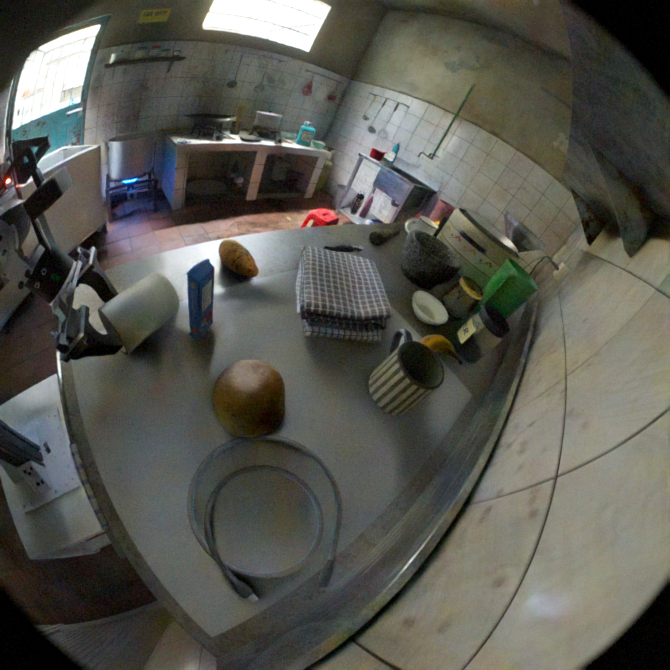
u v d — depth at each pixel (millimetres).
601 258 419
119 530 155
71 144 905
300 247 569
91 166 887
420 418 389
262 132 1892
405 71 1637
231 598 157
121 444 213
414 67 1549
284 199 2539
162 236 1564
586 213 559
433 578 152
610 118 91
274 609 164
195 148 1463
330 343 420
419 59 1453
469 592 107
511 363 503
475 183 1836
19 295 682
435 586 139
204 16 648
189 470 233
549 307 651
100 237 1332
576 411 192
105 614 244
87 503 311
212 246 471
